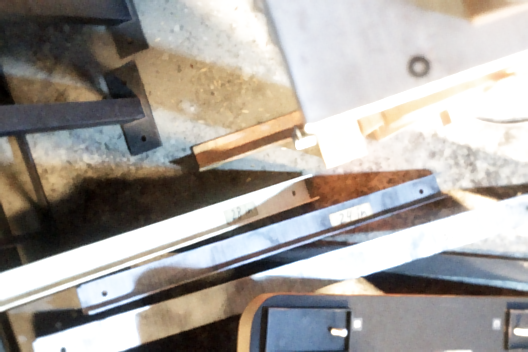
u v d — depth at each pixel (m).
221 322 2.009
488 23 0.673
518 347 1.912
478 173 2.015
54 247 2.011
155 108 2.016
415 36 0.672
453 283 2.012
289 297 1.655
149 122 1.998
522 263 1.980
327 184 2.014
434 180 2.010
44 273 1.573
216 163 1.974
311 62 0.672
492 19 0.673
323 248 1.976
